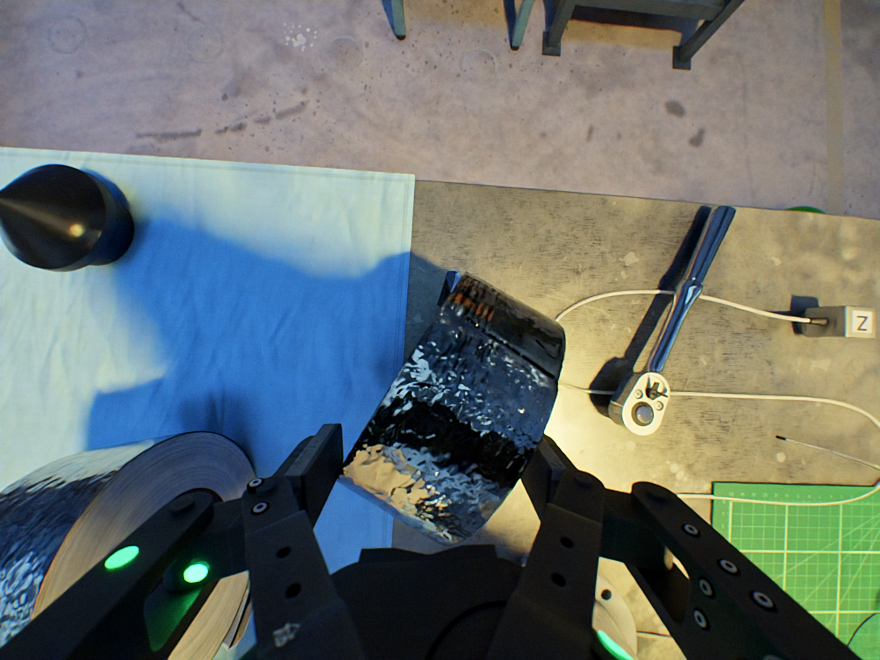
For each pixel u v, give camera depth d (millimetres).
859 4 1091
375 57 1014
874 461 236
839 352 238
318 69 1005
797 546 228
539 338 119
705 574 57
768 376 235
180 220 222
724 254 237
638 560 77
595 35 1046
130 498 130
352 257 225
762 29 1071
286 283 223
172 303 219
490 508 99
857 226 243
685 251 236
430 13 1027
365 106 1006
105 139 970
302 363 221
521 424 99
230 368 219
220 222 223
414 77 1016
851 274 241
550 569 52
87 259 193
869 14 1091
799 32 1077
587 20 1047
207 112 986
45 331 215
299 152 992
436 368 99
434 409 97
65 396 214
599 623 186
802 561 228
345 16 1015
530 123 1025
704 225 228
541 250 232
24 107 964
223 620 166
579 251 233
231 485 191
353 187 227
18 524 110
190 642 144
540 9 1042
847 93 1075
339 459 121
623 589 224
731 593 53
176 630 63
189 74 988
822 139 1064
